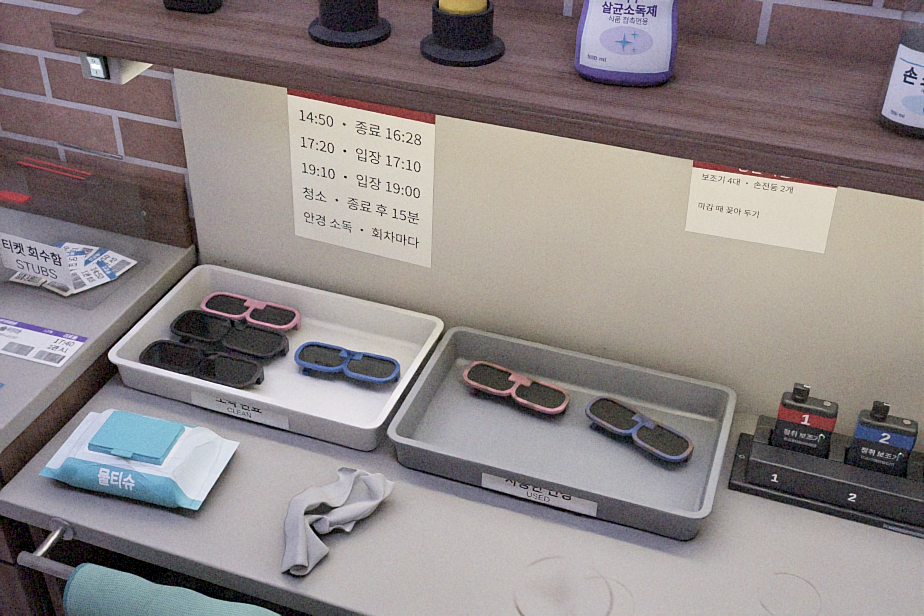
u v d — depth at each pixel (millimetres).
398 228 1368
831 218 1160
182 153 1440
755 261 1220
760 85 1014
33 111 1492
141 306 1423
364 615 1086
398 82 993
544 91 996
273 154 1373
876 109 977
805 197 1157
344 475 1227
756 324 1264
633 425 1278
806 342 1254
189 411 1325
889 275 1173
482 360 1395
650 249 1258
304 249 1442
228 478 1234
